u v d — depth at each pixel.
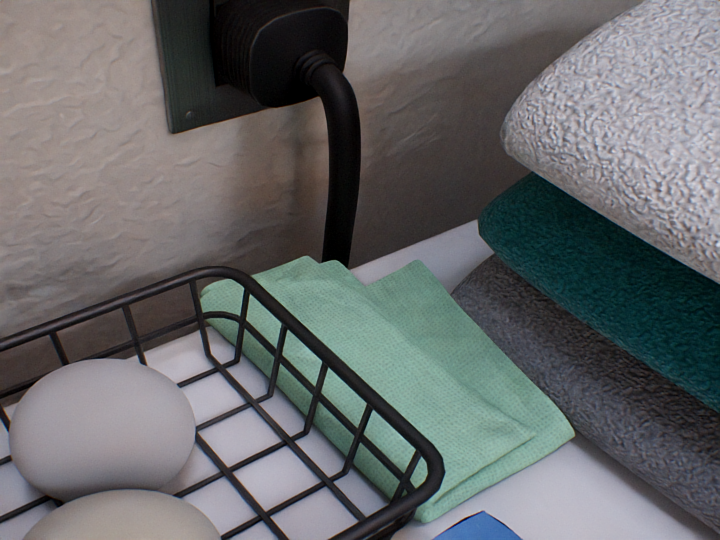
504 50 0.588
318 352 0.334
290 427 0.383
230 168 0.513
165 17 0.401
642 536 0.352
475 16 0.542
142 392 0.312
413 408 0.374
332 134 0.420
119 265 0.520
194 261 0.560
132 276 0.534
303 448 0.374
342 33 0.426
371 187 0.617
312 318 0.416
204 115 0.462
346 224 0.468
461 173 0.678
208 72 0.441
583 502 0.363
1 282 0.473
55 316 0.520
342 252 0.491
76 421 0.299
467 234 0.501
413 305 0.432
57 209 0.457
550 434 0.373
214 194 0.522
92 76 0.407
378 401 0.316
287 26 0.400
